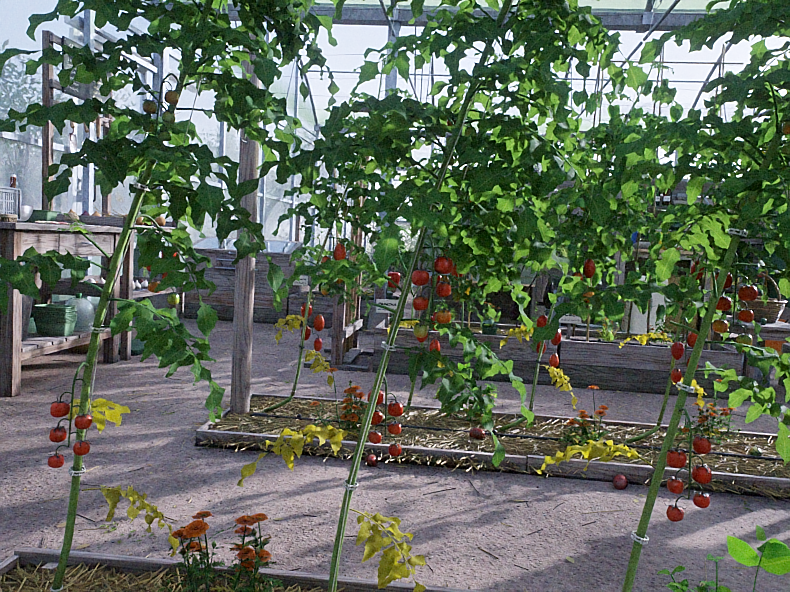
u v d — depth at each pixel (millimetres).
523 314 1261
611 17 5447
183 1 5983
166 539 1823
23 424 2780
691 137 956
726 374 1163
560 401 3701
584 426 2563
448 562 1774
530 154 1020
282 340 5258
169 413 3033
